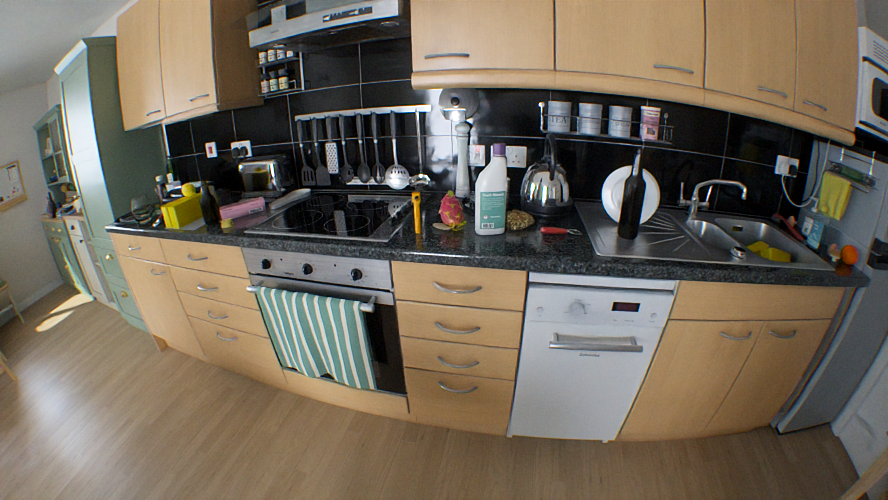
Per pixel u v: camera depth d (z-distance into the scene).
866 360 0.699
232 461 1.133
